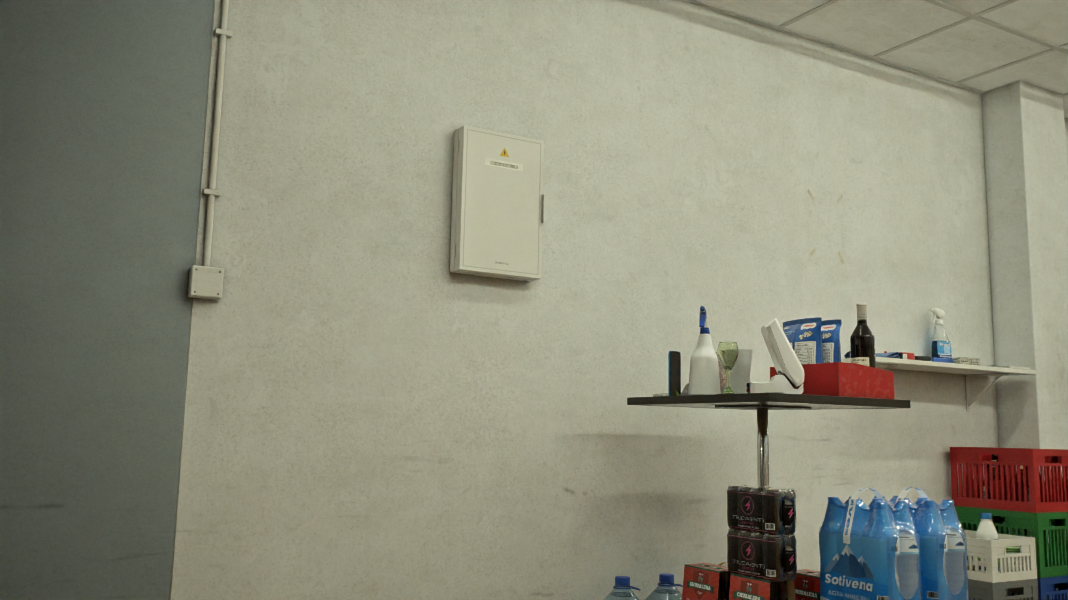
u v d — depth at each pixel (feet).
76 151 8.668
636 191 11.906
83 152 8.697
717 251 12.475
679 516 11.662
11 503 8.090
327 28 10.052
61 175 8.582
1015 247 15.052
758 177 13.010
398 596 9.729
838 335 9.945
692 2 12.737
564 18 11.647
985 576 12.420
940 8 12.791
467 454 10.308
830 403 9.180
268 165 9.559
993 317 15.270
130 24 9.038
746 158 12.936
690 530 11.723
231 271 9.252
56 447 8.311
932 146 15.024
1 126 8.382
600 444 11.196
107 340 8.618
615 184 11.751
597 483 11.112
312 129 9.839
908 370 14.120
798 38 13.738
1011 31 13.420
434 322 10.289
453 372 10.336
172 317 8.925
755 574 9.331
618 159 11.820
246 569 9.002
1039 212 15.110
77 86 8.736
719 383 10.132
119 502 8.514
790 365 9.192
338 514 9.511
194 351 8.991
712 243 12.447
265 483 9.183
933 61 14.588
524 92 11.225
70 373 8.434
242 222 9.361
